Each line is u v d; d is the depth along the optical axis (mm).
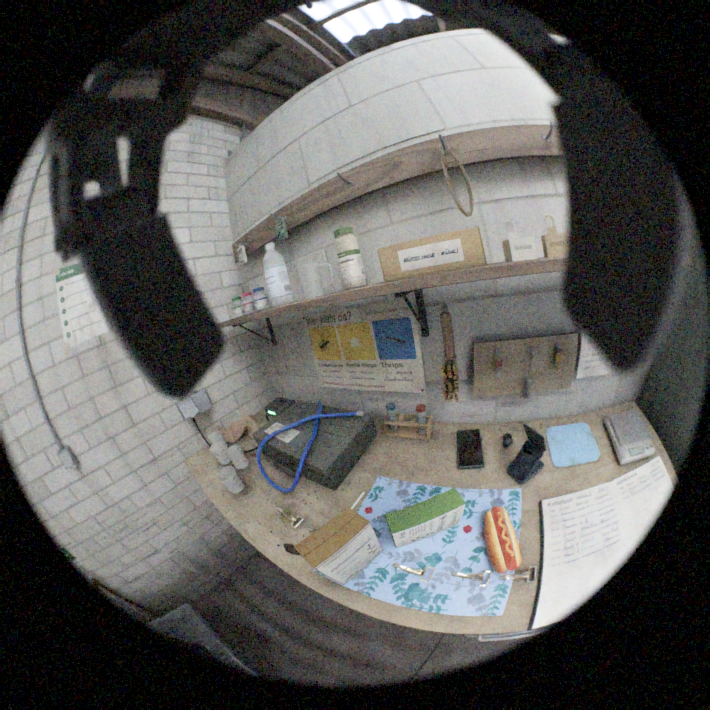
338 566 168
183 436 629
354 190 519
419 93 339
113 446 348
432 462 455
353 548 189
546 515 157
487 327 492
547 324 394
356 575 194
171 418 604
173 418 612
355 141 502
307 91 485
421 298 528
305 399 978
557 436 323
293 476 477
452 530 246
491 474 341
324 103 484
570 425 322
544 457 297
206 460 583
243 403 923
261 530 313
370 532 214
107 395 386
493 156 308
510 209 370
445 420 630
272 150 659
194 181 707
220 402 819
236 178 812
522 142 247
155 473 463
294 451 503
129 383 480
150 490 408
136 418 473
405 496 374
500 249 420
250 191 788
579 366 329
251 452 633
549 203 301
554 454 282
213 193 814
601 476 128
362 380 717
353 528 204
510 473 310
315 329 758
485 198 395
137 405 491
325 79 432
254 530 311
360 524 210
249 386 969
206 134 688
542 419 412
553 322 382
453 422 616
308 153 592
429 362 610
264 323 966
